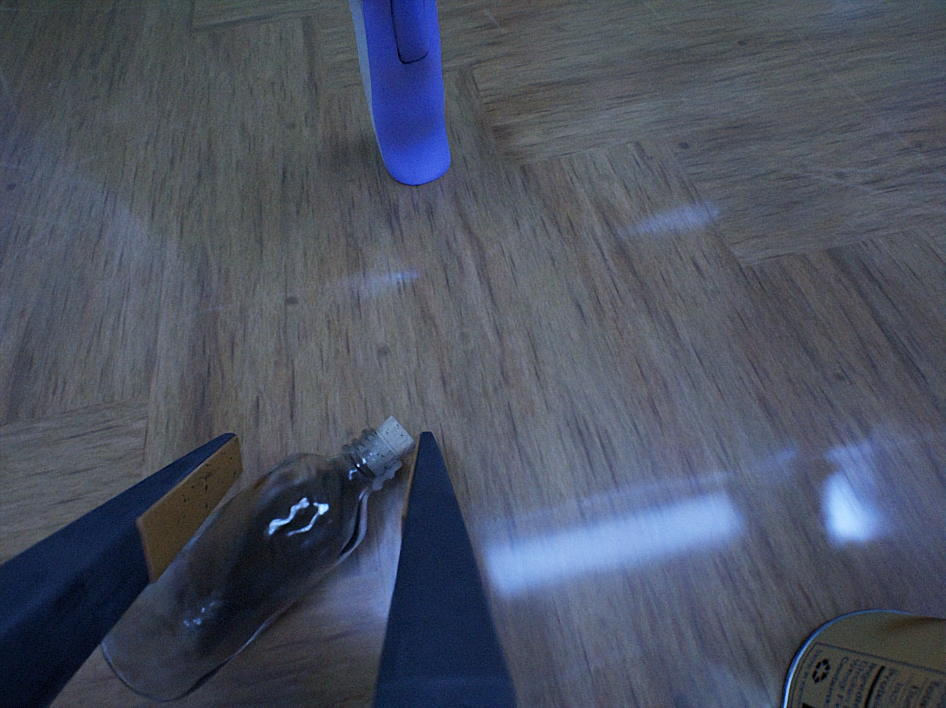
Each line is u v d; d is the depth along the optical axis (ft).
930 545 0.513
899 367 0.607
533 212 0.757
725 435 0.579
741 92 0.861
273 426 0.616
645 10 0.993
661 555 0.523
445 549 0.318
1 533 0.572
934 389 0.591
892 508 0.532
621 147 0.813
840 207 0.729
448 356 0.648
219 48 1.013
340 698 0.479
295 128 0.881
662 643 0.485
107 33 1.063
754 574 0.509
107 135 0.901
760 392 0.601
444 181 0.799
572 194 0.770
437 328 0.669
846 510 0.533
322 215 0.779
